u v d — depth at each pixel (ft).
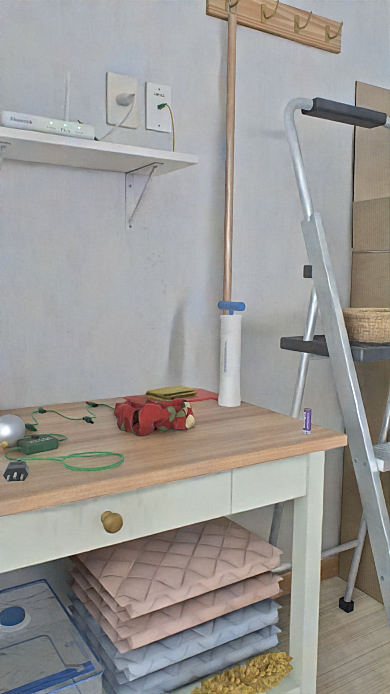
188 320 5.097
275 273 5.568
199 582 3.721
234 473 3.343
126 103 4.488
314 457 3.651
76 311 4.535
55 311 4.444
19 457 2.979
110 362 4.738
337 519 6.421
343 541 6.321
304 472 3.645
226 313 5.124
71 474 2.852
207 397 4.634
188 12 4.774
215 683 3.592
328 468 6.256
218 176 5.102
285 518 5.993
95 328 4.636
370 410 5.892
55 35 4.223
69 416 4.034
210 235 5.124
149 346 4.917
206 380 5.271
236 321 4.337
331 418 6.198
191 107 4.884
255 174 5.314
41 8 4.151
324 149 5.729
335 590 6.145
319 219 4.095
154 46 4.645
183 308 5.056
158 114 4.700
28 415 4.051
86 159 4.128
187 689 3.785
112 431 3.654
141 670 3.529
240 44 5.076
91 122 4.436
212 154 5.044
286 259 5.622
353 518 6.175
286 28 5.258
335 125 5.772
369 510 3.785
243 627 3.946
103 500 2.901
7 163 4.139
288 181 5.530
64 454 3.171
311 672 3.852
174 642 3.712
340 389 3.949
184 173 4.916
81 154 3.962
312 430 3.732
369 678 4.804
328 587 6.203
